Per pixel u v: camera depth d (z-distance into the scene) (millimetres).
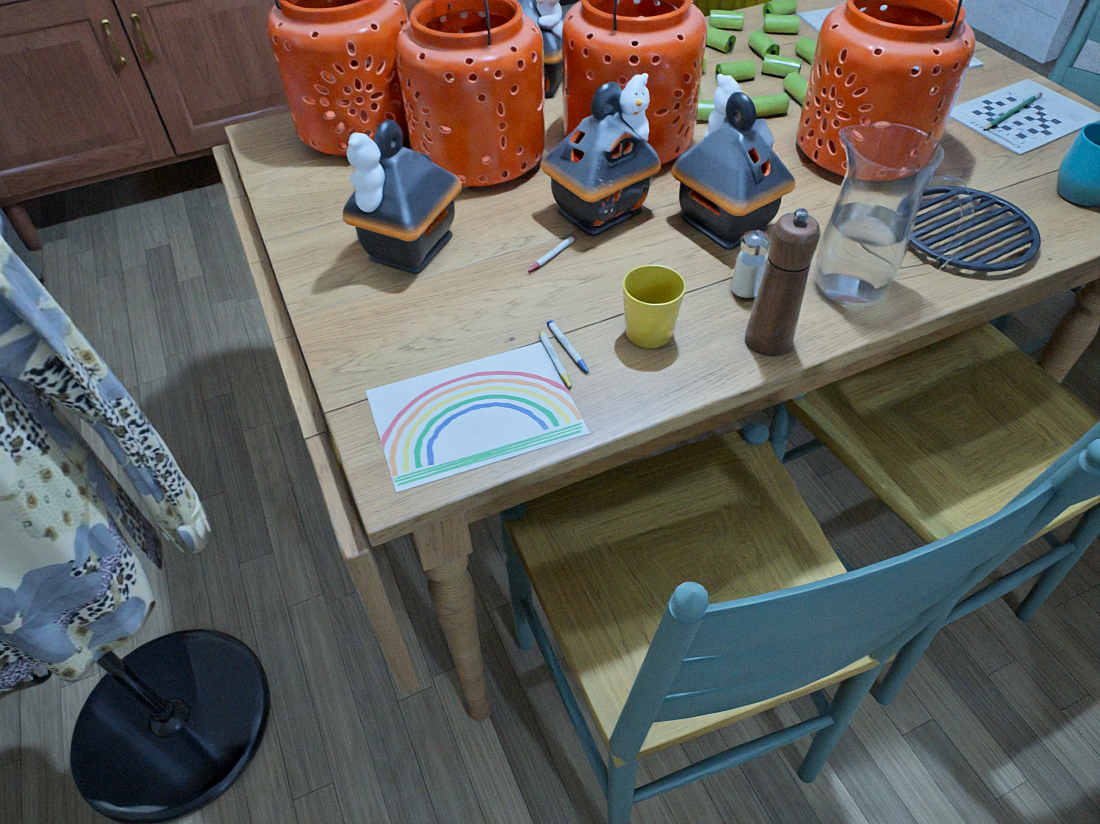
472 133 1046
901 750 1325
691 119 1119
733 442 1200
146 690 1267
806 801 1276
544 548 1084
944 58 974
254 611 1521
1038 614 1481
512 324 944
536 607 1515
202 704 1380
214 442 1802
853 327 929
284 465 1754
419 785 1306
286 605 1528
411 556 1594
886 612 692
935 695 1385
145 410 1871
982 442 1193
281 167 1185
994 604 1496
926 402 1245
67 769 1331
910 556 582
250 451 1782
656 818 1265
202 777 1299
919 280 982
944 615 1146
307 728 1371
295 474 1737
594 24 1025
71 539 821
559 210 1085
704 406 855
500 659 1447
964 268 977
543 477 817
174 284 2179
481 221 1082
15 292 684
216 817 1278
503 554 1593
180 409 1871
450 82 994
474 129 1042
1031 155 1165
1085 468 604
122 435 824
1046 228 1048
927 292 967
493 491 796
